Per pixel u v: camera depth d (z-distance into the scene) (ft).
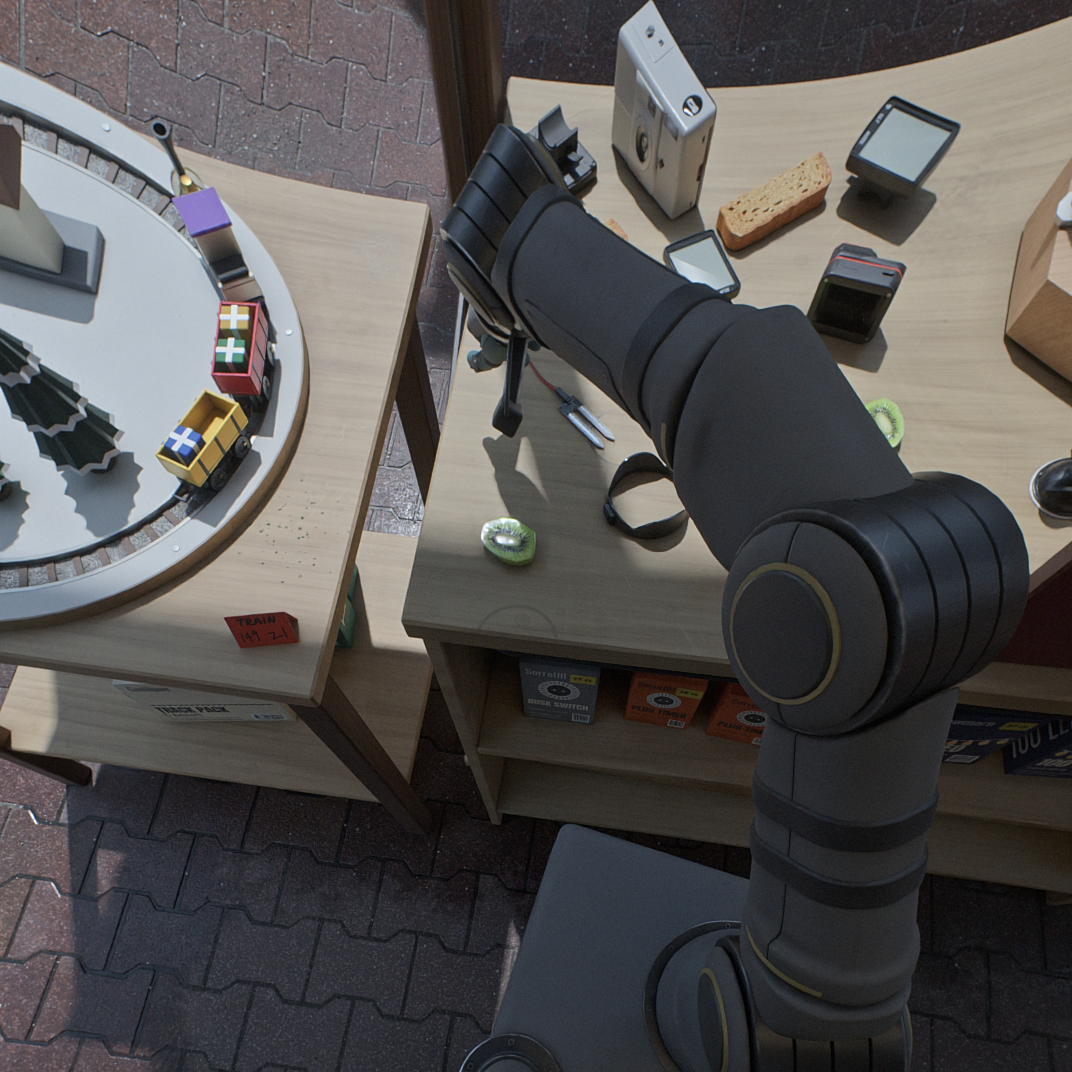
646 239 2.372
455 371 2.258
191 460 2.329
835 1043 1.245
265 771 4.124
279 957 4.537
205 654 2.364
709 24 6.591
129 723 4.229
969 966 4.415
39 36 6.576
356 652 4.325
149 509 2.459
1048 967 4.404
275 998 4.465
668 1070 1.874
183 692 3.814
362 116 6.513
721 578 2.022
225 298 2.546
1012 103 2.402
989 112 2.404
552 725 3.246
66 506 2.468
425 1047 4.359
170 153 2.515
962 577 0.799
